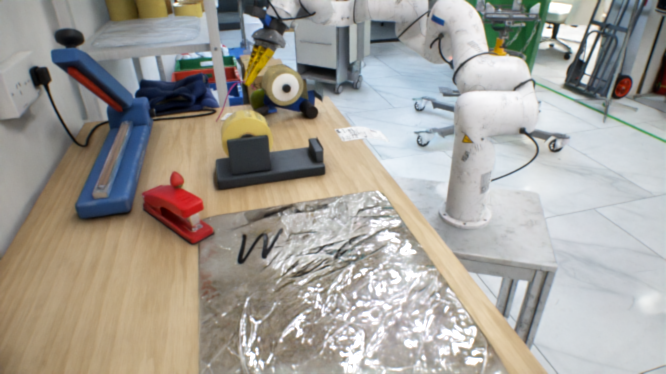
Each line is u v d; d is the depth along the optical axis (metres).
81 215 0.753
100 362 0.510
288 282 0.624
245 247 0.696
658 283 1.650
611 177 2.369
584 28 6.017
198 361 0.510
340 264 0.656
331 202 0.809
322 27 3.441
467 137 0.922
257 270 0.648
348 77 3.696
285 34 5.900
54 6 1.076
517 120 0.890
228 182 0.848
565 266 1.747
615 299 1.584
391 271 0.642
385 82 3.931
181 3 1.663
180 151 1.011
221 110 1.243
